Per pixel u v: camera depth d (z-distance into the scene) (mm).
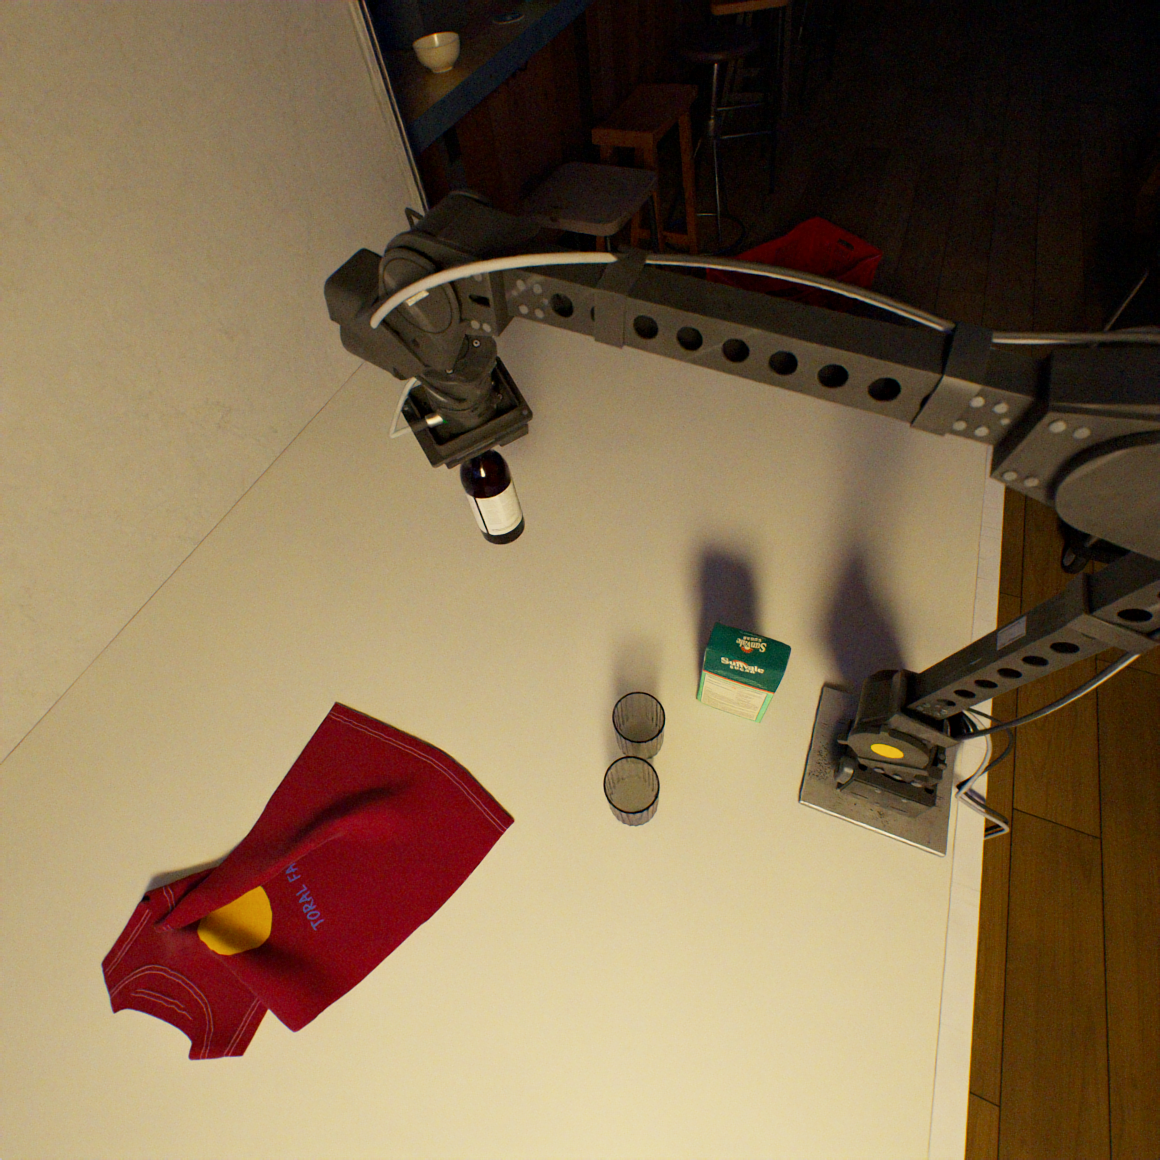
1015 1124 1082
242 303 1030
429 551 1007
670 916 668
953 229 2687
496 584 952
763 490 994
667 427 1105
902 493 956
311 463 1168
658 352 340
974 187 2862
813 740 746
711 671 700
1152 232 2500
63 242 776
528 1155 572
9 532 810
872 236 2734
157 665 943
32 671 884
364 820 742
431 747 808
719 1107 575
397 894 710
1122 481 260
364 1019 649
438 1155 580
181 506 1030
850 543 915
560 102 2419
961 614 828
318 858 744
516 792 765
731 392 1137
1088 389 260
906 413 305
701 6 3567
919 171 3008
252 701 886
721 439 1071
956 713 545
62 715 913
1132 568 345
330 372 1257
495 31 1703
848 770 661
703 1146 561
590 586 928
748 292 319
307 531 1067
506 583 951
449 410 469
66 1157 613
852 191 2978
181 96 856
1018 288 2401
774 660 639
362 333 380
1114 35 3632
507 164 2203
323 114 1074
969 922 635
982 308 2359
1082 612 366
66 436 841
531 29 1691
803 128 3434
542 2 1811
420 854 733
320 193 1113
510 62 1646
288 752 834
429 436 509
